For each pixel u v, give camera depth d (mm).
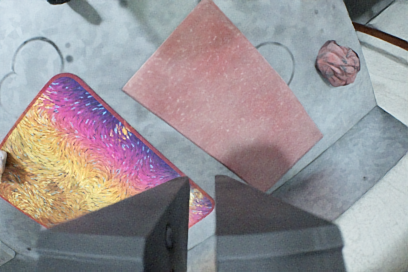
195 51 283
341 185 363
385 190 315
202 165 371
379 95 411
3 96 250
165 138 335
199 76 300
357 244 299
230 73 307
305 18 292
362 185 339
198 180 383
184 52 281
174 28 267
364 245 292
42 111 272
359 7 460
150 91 295
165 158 348
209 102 321
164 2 249
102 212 70
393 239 268
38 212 342
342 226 330
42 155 300
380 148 351
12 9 205
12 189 311
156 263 57
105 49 260
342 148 399
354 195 339
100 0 231
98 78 275
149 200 85
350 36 318
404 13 470
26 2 207
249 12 275
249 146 371
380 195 317
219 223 58
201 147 353
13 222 342
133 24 254
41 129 283
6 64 233
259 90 327
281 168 408
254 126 355
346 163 378
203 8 259
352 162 372
